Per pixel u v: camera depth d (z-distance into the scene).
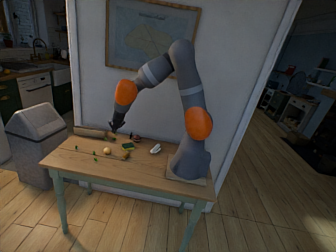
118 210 1.727
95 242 1.435
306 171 2.944
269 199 2.207
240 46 1.167
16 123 1.478
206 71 1.261
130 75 1.334
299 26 5.427
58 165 1.073
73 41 1.251
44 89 2.660
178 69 0.875
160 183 1.078
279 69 6.043
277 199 2.230
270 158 3.136
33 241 1.369
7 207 1.573
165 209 1.825
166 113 1.439
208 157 1.135
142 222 1.656
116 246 1.434
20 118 1.447
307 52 4.863
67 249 1.357
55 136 1.684
